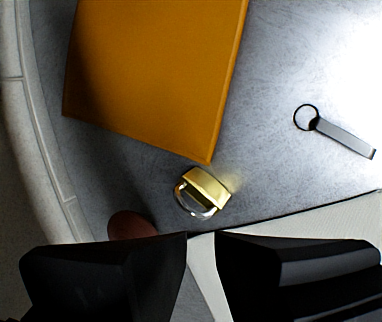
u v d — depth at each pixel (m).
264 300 0.052
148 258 0.061
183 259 0.104
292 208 0.236
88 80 0.287
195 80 0.232
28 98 0.339
